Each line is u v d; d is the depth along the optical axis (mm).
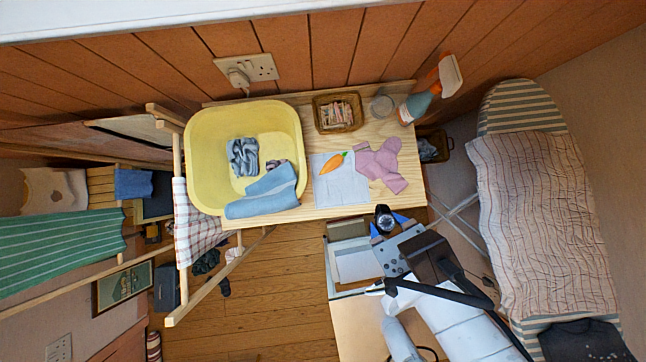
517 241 525
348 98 562
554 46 486
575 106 571
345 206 565
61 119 554
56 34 165
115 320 1163
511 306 513
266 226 1422
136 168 860
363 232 1412
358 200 565
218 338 1350
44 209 801
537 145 550
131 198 790
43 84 402
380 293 212
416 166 576
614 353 447
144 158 752
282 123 523
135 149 628
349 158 577
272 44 367
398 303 200
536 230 528
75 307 990
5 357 765
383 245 284
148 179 851
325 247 1157
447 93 382
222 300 1373
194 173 433
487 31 403
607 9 382
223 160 548
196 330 1354
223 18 168
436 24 367
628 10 391
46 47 316
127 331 1210
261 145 577
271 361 1336
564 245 524
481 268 998
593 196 531
